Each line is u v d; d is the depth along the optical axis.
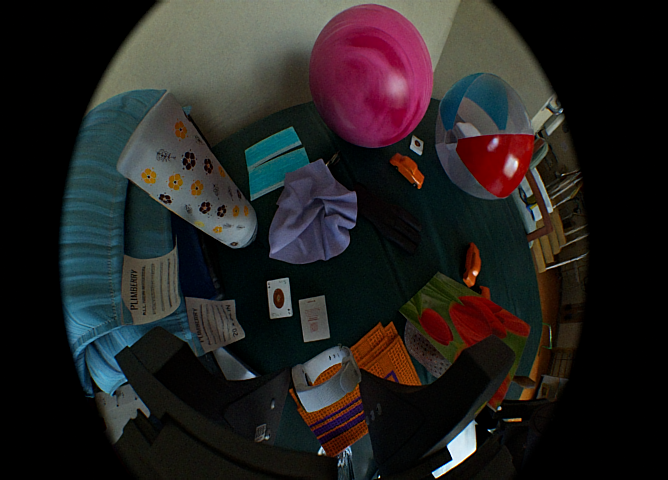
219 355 0.216
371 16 0.082
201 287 0.198
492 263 0.267
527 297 0.223
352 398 0.207
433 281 0.253
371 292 0.261
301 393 0.085
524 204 0.392
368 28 0.093
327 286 0.265
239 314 0.252
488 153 0.152
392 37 0.093
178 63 0.157
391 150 0.349
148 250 0.082
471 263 0.242
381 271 0.271
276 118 0.395
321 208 0.300
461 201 0.315
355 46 0.115
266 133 0.374
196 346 0.097
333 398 0.082
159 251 0.096
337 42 0.120
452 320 0.169
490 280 0.256
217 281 0.244
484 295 0.223
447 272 0.267
